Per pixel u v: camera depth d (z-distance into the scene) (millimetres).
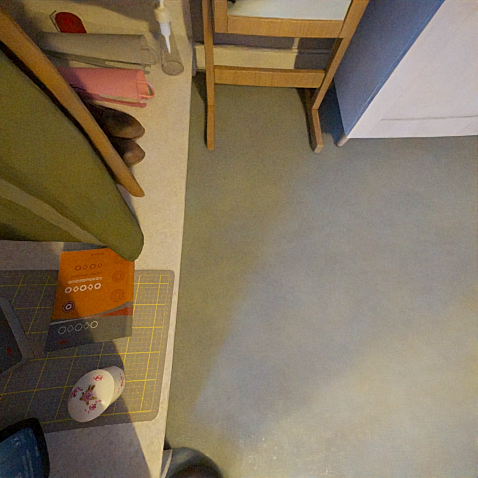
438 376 683
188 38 927
